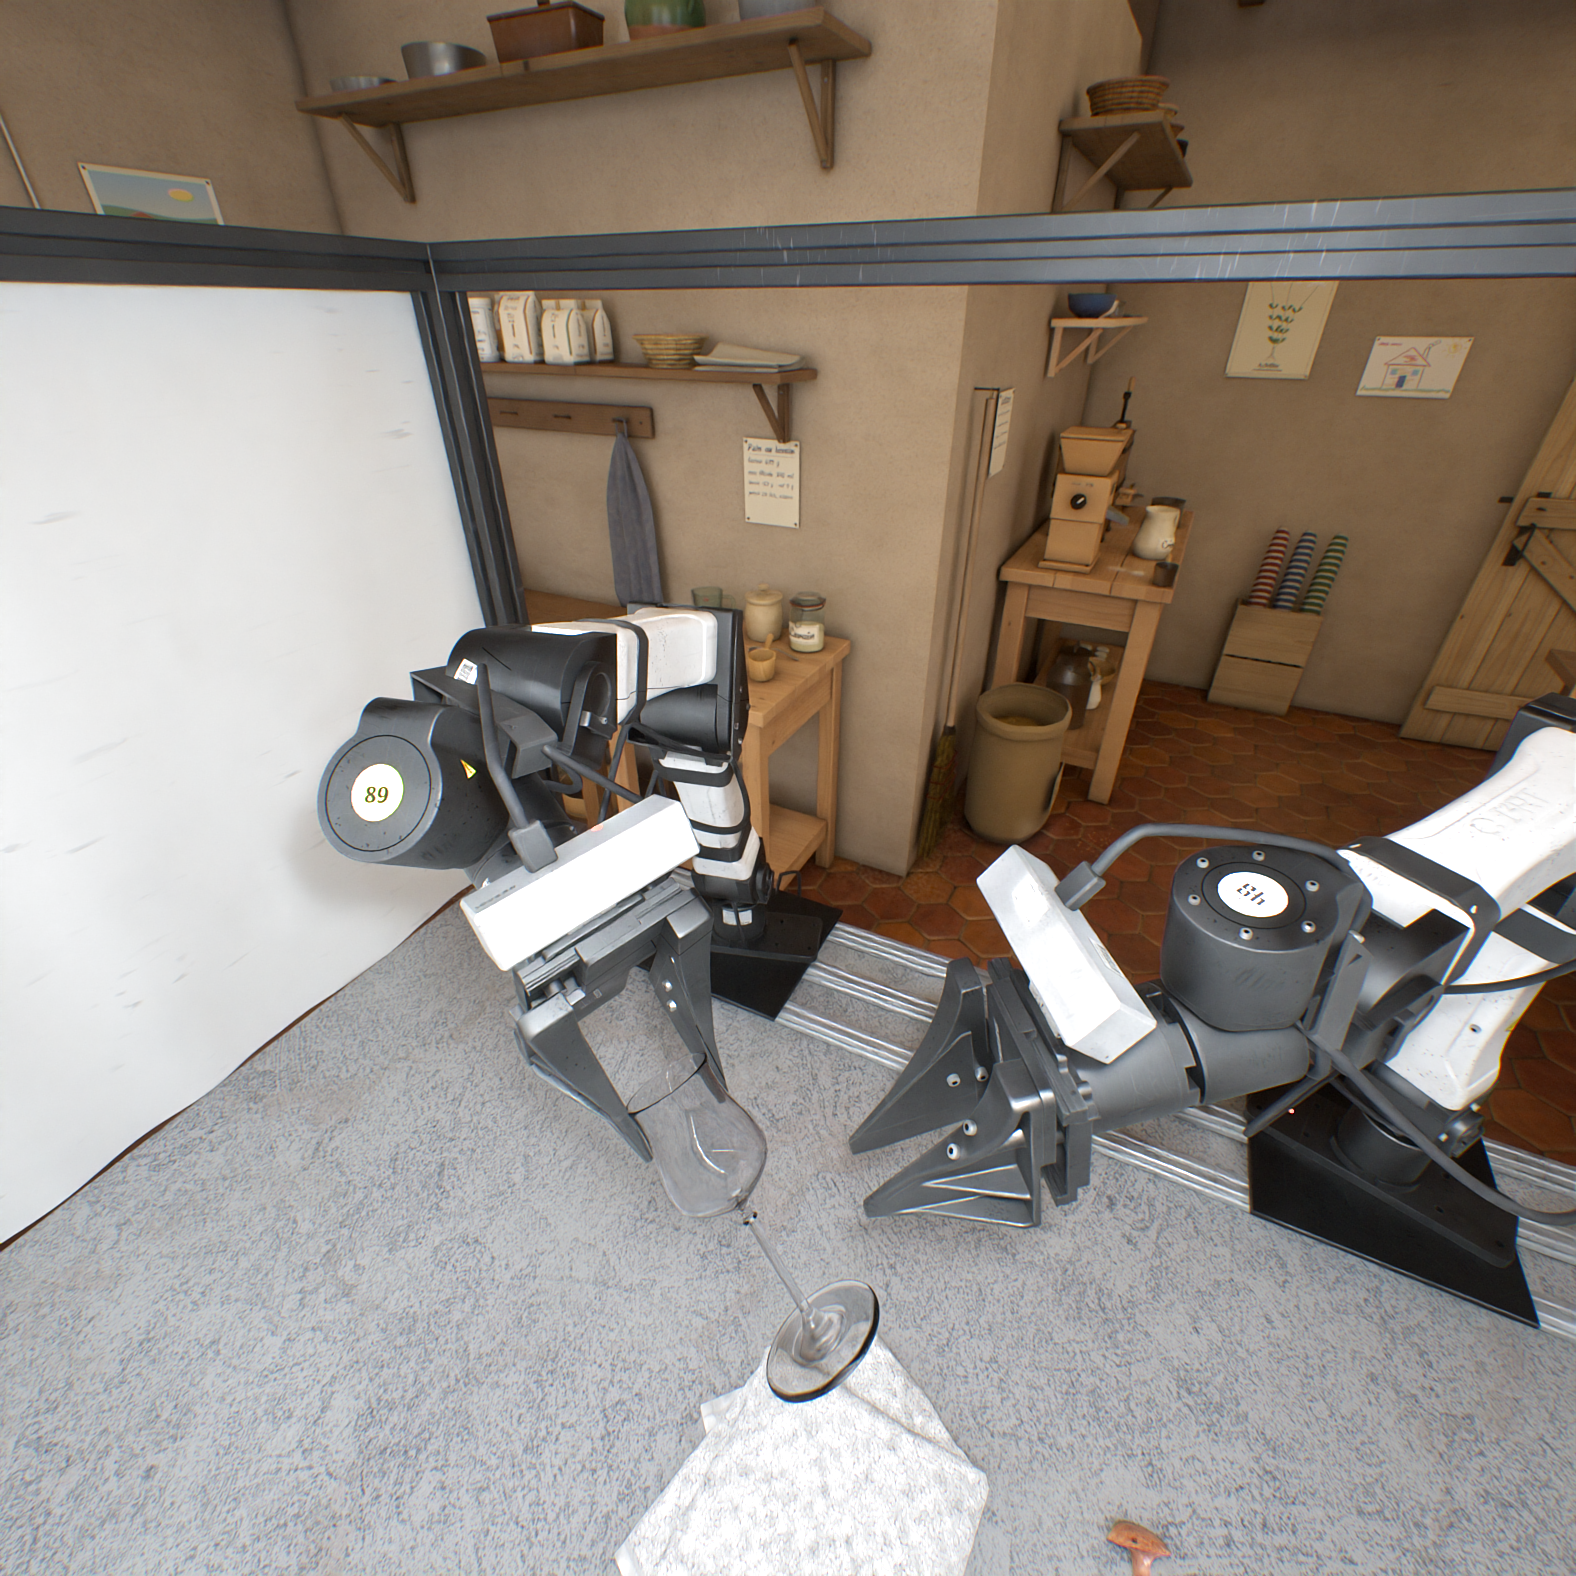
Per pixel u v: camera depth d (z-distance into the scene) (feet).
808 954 2.912
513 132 6.316
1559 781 1.297
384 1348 1.906
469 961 3.042
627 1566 1.542
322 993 2.861
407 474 2.681
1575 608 9.318
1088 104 7.076
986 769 8.236
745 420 6.558
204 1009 2.463
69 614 1.922
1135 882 8.083
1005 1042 1.079
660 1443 1.746
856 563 6.706
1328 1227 2.076
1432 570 10.162
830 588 6.945
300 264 2.105
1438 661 10.177
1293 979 0.930
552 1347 1.908
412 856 1.002
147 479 2.012
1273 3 8.467
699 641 1.877
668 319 6.454
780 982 2.834
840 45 4.749
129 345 1.913
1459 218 1.396
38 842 1.972
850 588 6.850
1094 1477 1.696
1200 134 9.233
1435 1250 2.025
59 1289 2.021
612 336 6.775
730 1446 1.665
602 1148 2.362
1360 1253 2.019
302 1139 2.388
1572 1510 1.649
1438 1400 1.816
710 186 5.794
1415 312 9.090
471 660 1.257
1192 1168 2.251
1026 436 8.184
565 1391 1.830
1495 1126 5.660
